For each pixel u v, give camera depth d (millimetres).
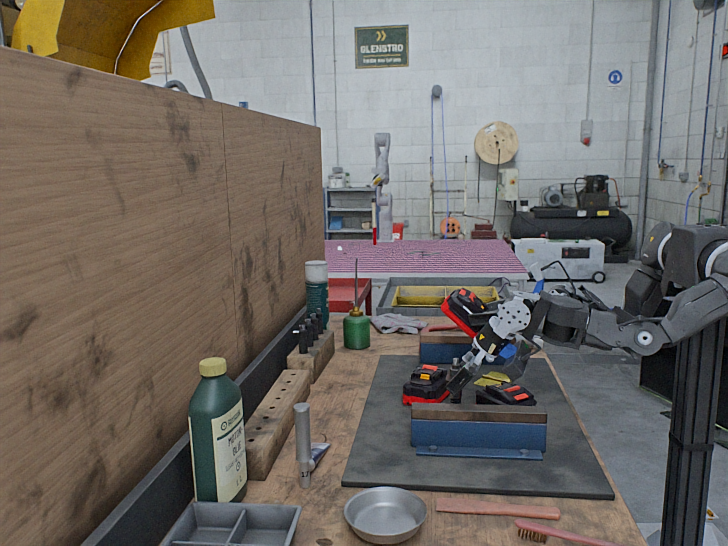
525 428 1051
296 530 869
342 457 1080
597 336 1027
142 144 869
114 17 4395
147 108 883
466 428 1065
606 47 7794
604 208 7644
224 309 1200
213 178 1139
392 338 1791
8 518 603
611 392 3514
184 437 951
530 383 1381
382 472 1002
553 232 7688
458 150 8291
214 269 1146
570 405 1284
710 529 1254
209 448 872
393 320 1910
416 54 8108
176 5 4605
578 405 3339
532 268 1300
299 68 8341
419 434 1079
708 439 1214
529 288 6330
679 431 1234
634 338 1012
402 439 1118
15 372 612
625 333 1017
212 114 1133
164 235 939
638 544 821
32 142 636
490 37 7947
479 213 8426
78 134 716
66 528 697
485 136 7873
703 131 6104
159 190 922
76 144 712
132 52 4721
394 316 1954
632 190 8106
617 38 7756
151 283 898
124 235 821
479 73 8055
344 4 8100
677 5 6797
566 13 7773
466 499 926
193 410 866
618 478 2578
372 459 1046
